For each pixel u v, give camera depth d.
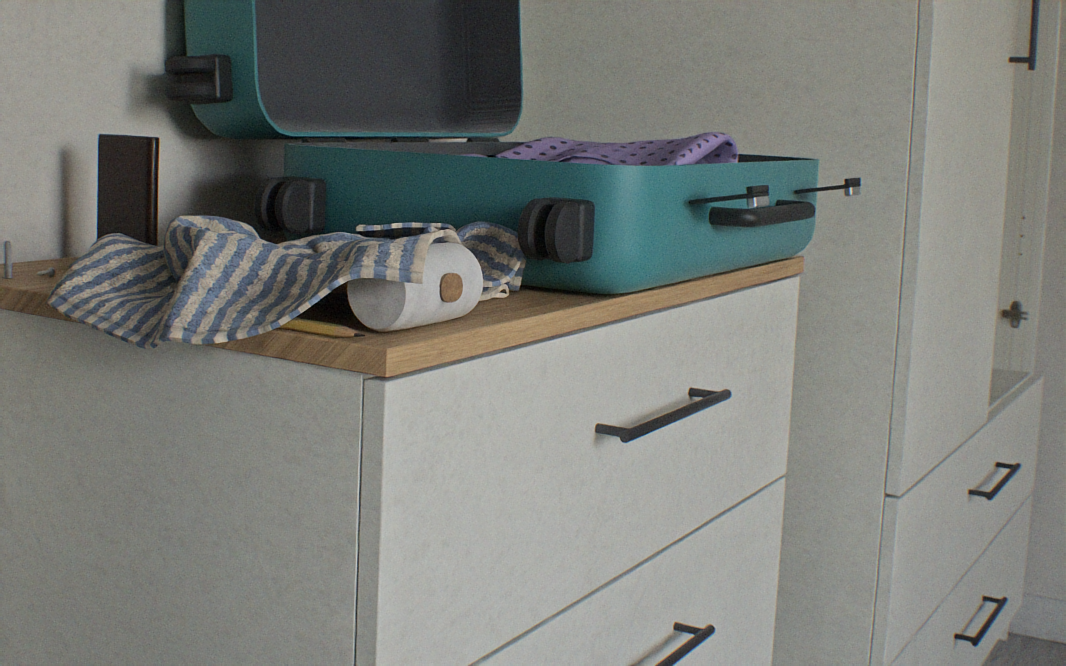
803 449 1.645
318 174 1.239
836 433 1.621
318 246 1.120
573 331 1.092
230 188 1.456
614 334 1.138
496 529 1.000
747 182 1.275
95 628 1.030
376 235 1.190
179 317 0.922
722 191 1.224
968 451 1.902
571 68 1.787
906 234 1.565
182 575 0.975
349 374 0.882
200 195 1.418
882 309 1.583
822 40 1.603
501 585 1.014
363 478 0.880
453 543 0.951
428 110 1.697
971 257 1.803
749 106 1.657
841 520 1.624
